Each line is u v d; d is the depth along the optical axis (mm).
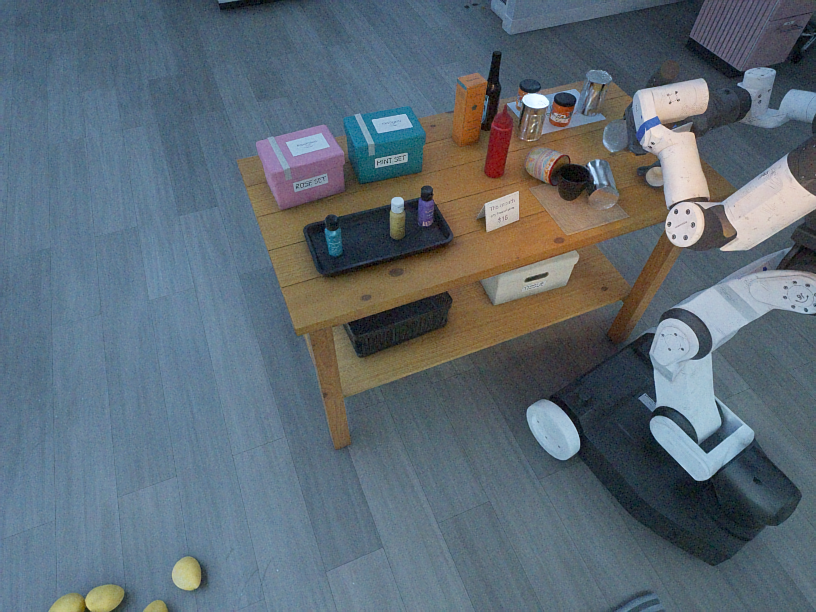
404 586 1556
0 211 2459
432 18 3662
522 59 3355
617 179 1487
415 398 1922
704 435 1517
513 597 1544
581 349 2061
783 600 1552
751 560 1615
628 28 3625
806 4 2943
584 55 3399
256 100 3033
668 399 1537
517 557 1609
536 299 1899
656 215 1402
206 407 1886
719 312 1260
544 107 1500
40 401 1889
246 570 1574
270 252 1299
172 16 3613
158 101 3010
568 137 1602
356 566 1586
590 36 3549
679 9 3809
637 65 3336
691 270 2315
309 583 1556
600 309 2179
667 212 1410
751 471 1419
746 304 1161
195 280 2233
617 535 1652
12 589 1534
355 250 1303
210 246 2350
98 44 3374
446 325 1825
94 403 1888
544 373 1994
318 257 1285
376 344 1768
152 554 1596
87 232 2388
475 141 1572
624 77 3249
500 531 1653
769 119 1314
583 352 2052
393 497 1709
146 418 1857
